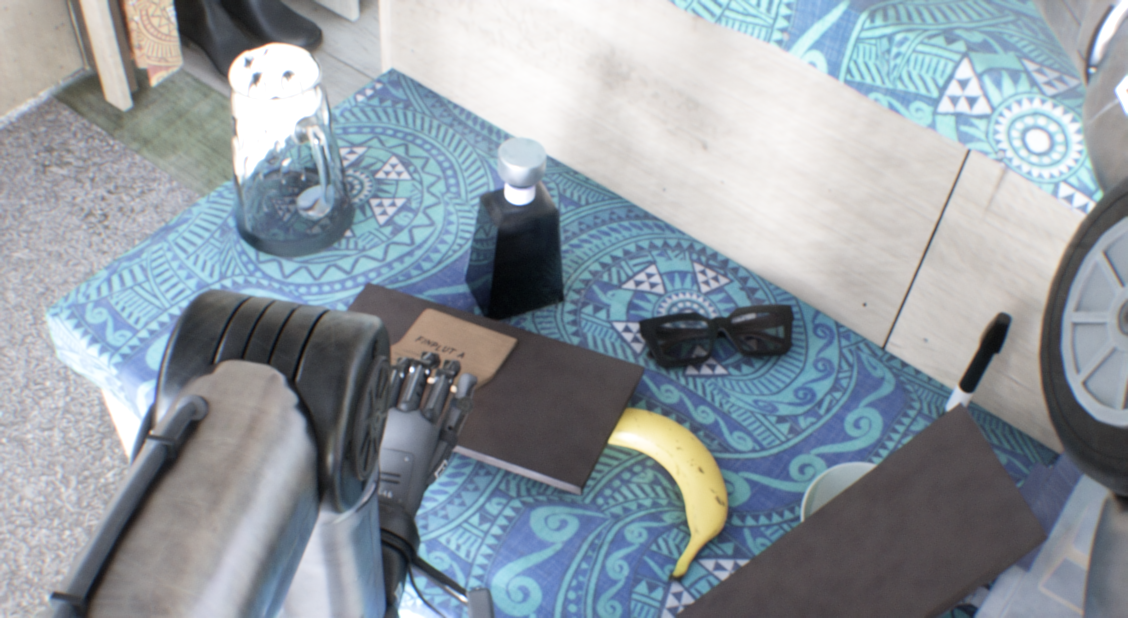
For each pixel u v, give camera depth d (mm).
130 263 1115
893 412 1084
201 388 488
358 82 2598
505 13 1159
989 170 930
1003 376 1058
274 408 485
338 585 672
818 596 838
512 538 970
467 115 1284
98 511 1891
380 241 1158
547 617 930
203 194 2348
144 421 516
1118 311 305
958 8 870
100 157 2392
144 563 413
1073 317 324
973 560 759
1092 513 935
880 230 1042
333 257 1141
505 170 985
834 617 817
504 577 948
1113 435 305
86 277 2191
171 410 483
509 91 1230
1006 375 1054
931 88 858
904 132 959
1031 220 934
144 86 2537
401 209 1187
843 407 1083
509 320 1111
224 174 2388
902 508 828
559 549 967
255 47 2570
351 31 2710
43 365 2059
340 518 615
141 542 420
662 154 1152
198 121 2480
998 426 1085
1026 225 940
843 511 867
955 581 760
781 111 1026
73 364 1107
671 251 1184
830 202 1058
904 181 991
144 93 2523
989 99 834
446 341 1048
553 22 1127
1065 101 812
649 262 1172
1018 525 749
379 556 722
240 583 430
